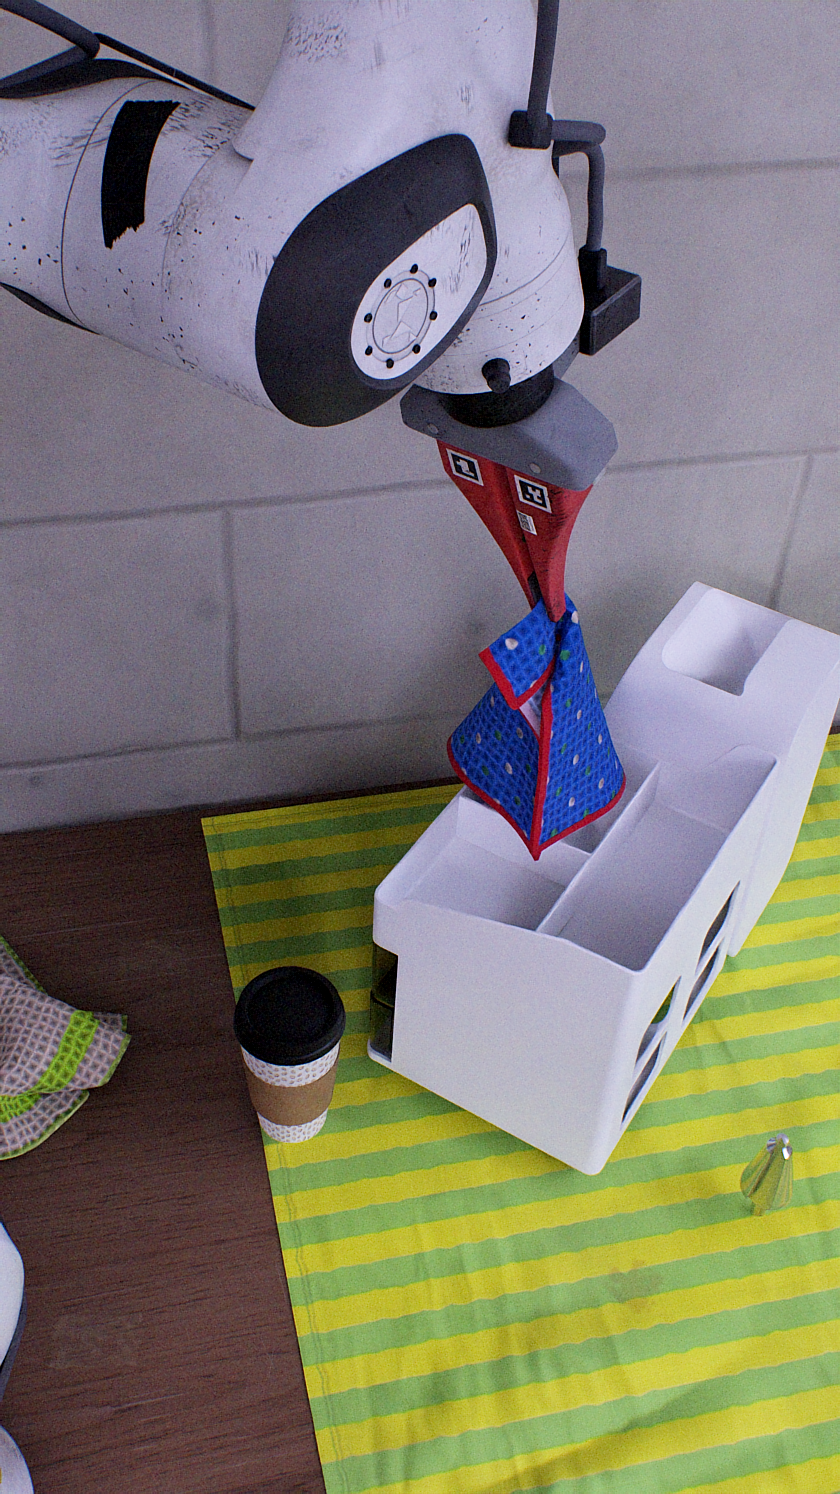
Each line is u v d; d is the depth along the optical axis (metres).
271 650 1.108
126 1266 0.910
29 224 0.568
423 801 1.195
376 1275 0.912
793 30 0.895
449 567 1.096
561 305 0.641
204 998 1.052
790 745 0.945
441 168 0.537
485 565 1.102
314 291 0.520
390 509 1.051
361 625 1.112
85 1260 0.911
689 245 0.971
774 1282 0.921
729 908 1.009
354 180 0.523
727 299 1.003
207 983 1.061
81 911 1.101
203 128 0.550
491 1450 0.842
